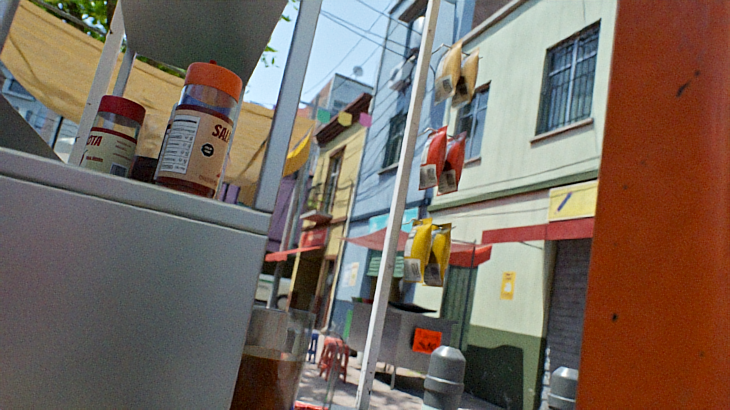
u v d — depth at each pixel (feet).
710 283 0.611
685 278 0.628
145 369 0.933
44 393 0.870
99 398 0.900
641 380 0.648
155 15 2.107
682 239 0.645
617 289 0.715
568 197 21.774
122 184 0.953
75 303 0.902
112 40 3.191
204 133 1.318
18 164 0.892
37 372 0.869
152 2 2.008
